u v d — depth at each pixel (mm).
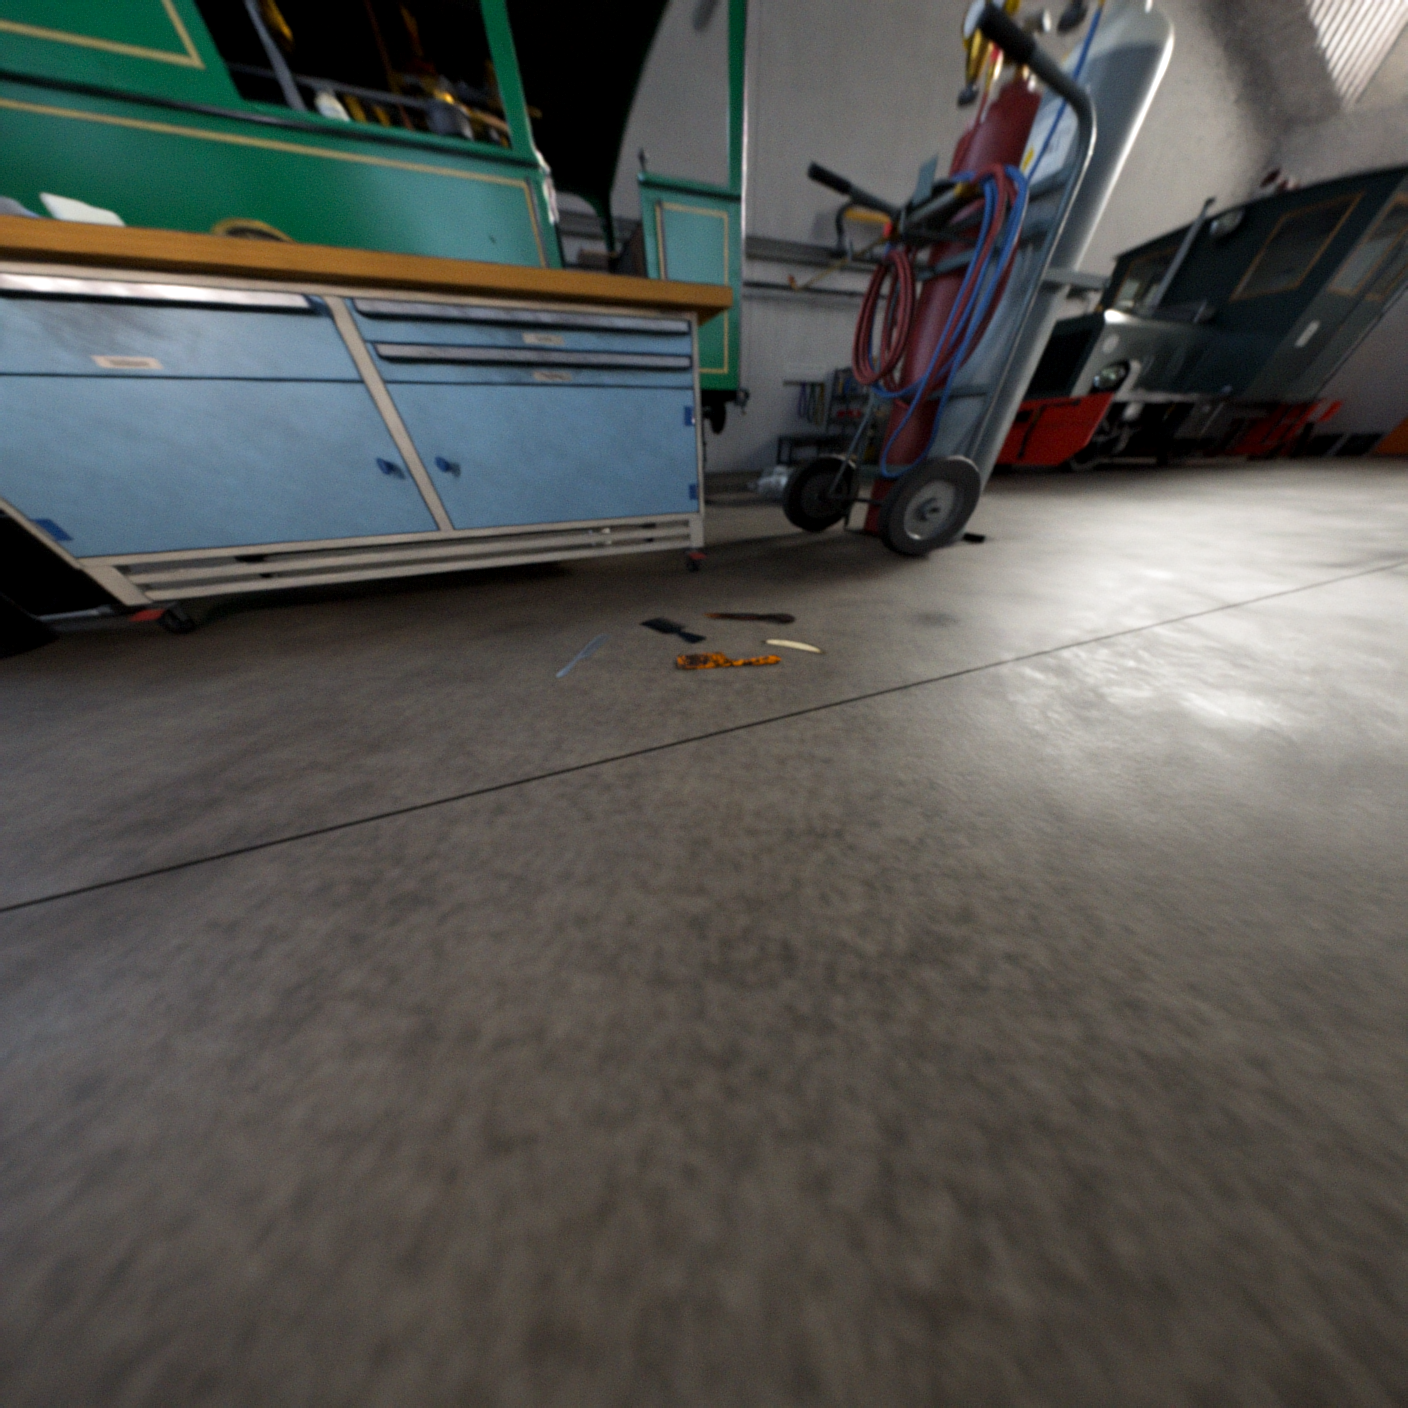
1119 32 858
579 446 1020
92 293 633
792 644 862
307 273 690
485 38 2284
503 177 1703
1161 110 5628
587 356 887
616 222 4561
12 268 615
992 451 1416
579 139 2913
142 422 754
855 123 4699
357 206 1628
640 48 2308
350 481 911
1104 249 6585
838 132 4699
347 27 2175
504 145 1997
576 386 986
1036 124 995
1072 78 824
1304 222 4386
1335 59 5416
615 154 2953
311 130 1485
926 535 1468
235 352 738
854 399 6776
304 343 759
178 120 1394
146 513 833
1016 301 1150
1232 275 4230
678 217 1954
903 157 5031
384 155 1574
